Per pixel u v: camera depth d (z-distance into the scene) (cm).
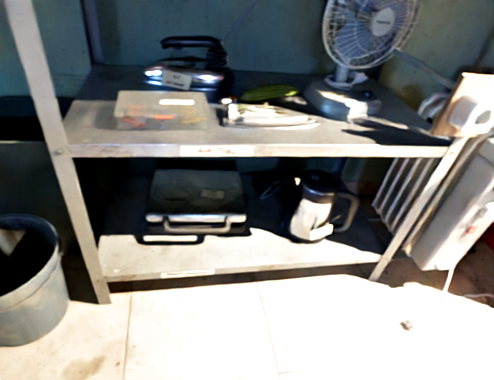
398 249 126.6
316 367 88.1
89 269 83.2
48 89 52.2
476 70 117.4
